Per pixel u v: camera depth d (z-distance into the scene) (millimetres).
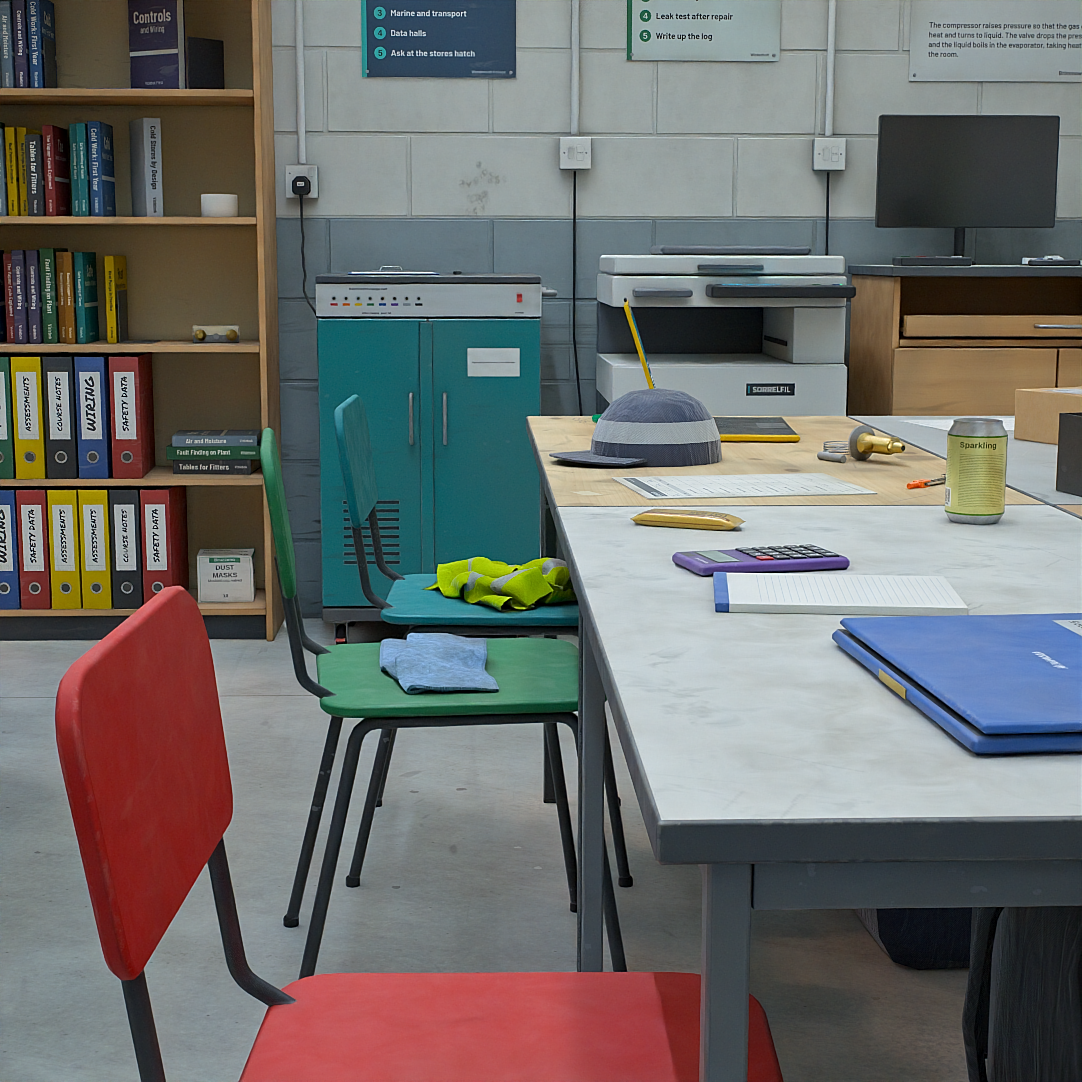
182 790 1256
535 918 2798
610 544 1857
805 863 997
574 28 4827
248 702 4138
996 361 4484
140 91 4545
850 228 4972
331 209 4904
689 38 4864
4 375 4650
